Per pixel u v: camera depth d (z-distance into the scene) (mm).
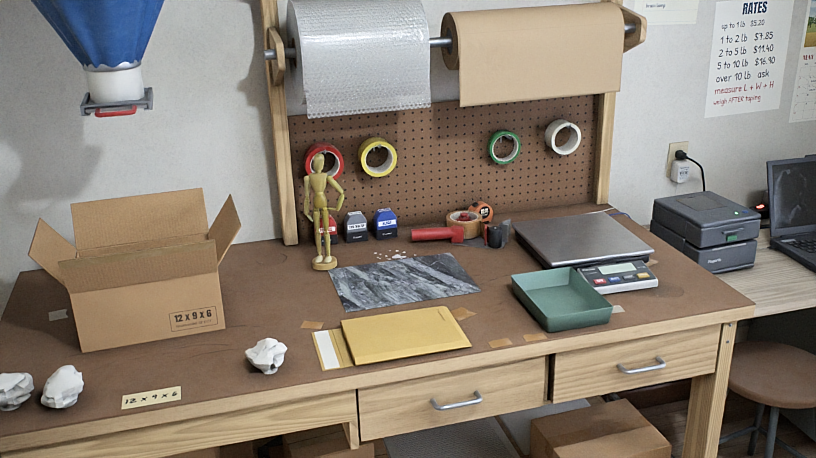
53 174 2055
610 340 1764
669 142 2536
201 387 1578
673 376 1877
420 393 1694
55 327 1820
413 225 2335
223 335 1767
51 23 1549
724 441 2524
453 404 1687
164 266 1667
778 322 2717
